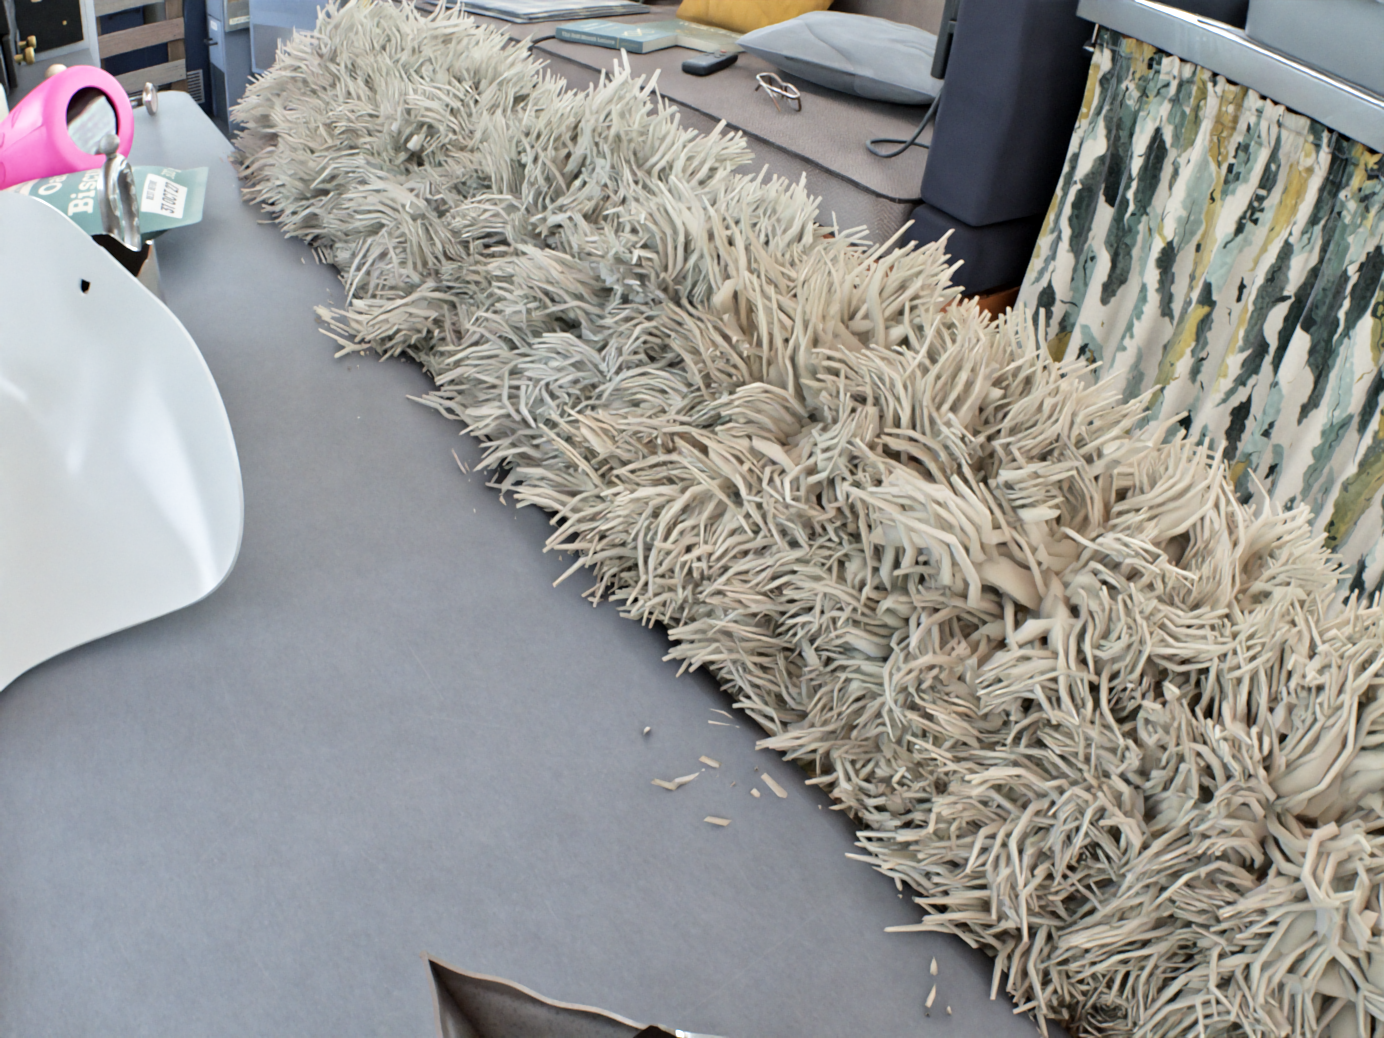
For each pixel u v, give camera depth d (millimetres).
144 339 219
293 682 219
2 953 144
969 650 195
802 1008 168
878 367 226
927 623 198
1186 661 188
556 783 206
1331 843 134
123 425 223
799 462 234
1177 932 158
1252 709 164
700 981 172
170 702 207
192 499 223
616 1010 165
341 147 399
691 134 294
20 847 165
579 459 259
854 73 1323
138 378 222
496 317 297
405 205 360
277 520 263
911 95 1296
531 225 318
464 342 325
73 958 149
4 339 206
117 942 155
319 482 279
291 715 211
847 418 221
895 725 210
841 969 176
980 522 189
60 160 367
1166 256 861
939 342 242
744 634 218
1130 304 959
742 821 203
